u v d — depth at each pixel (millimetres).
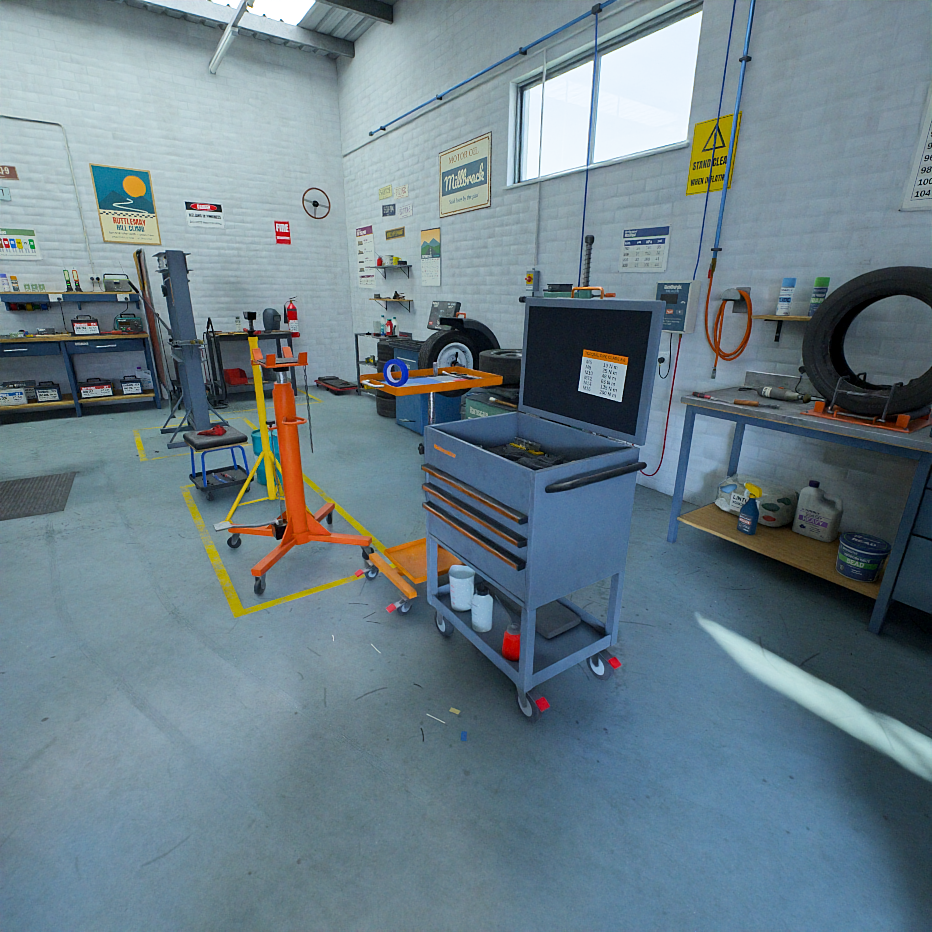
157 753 1654
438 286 5843
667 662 2079
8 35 5224
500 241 4834
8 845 1378
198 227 6573
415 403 5227
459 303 5128
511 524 1601
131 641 2175
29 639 2181
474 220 5099
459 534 1879
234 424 5640
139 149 6040
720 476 3430
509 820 1454
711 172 3121
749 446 3233
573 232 4094
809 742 1715
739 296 2994
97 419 5801
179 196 6376
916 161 2360
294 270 7358
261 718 1791
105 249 6111
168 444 4752
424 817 1460
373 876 1313
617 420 1768
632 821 1454
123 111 5871
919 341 2469
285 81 6678
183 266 4450
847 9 2473
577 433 1914
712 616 2376
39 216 5714
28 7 5249
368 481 4005
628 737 1728
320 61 6840
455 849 1378
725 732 1751
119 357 6473
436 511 1937
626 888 1291
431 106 5354
